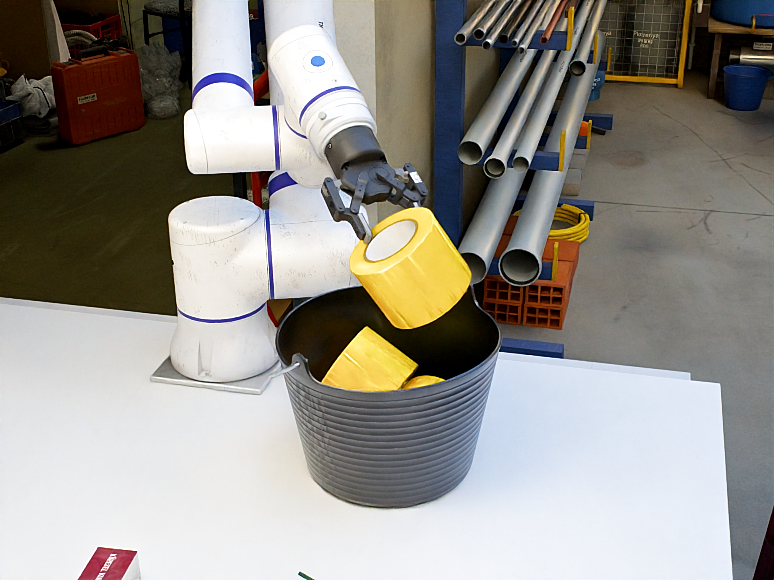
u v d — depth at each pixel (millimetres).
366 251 1427
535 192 3616
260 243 1814
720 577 1433
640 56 6420
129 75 5676
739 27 6026
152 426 1775
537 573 1444
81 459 1693
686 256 4264
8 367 1955
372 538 1513
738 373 3446
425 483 1550
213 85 1677
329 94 1502
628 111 6037
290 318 1638
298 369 1479
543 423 1771
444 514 1559
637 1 6794
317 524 1542
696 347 3602
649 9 6457
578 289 4007
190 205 1864
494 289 3720
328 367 1726
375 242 1444
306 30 1559
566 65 3980
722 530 1521
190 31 6903
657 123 5832
